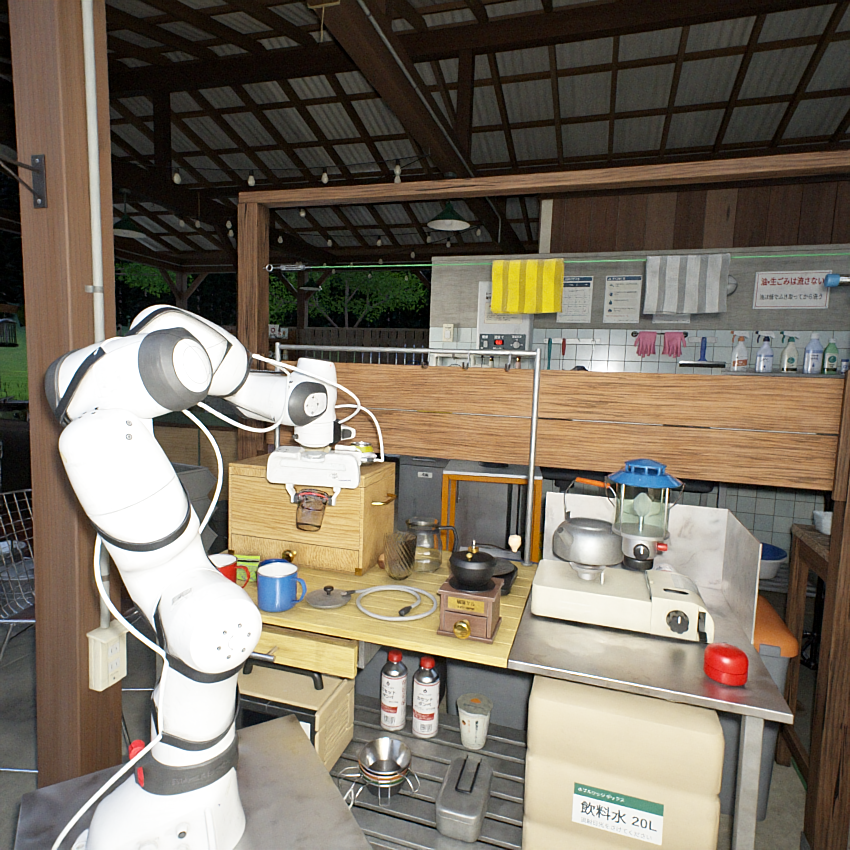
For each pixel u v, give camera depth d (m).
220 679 0.741
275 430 1.718
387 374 1.718
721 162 1.400
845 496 1.382
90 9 1.154
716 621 1.226
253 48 4.550
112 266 1.255
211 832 0.781
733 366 3.380
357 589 1.324
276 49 4.745
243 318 1.824
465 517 3.449
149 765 0.784
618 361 3.668
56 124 1.131
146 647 2.542
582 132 5.389
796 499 3.444
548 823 1.079
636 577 1.268
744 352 3.355
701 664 1.041
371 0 2.439
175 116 5.667
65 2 1.124
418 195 1.640
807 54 4.325
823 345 3.336
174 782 0.769
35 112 1.143
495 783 1.347
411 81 2.917
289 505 1.449
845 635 1.406
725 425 1.460
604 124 5.240
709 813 0.993
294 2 3.857
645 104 4.964
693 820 1.001
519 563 1.542
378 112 5.412
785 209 3.421
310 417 1.114
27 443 4.569
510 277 1.584
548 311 1.563
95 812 0.798
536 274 1.564
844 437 1.372
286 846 0.823
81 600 1.235
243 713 1.329
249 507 1.485
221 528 3.737
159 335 0.711
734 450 1.459
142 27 4.083
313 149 6.101
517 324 3.622
